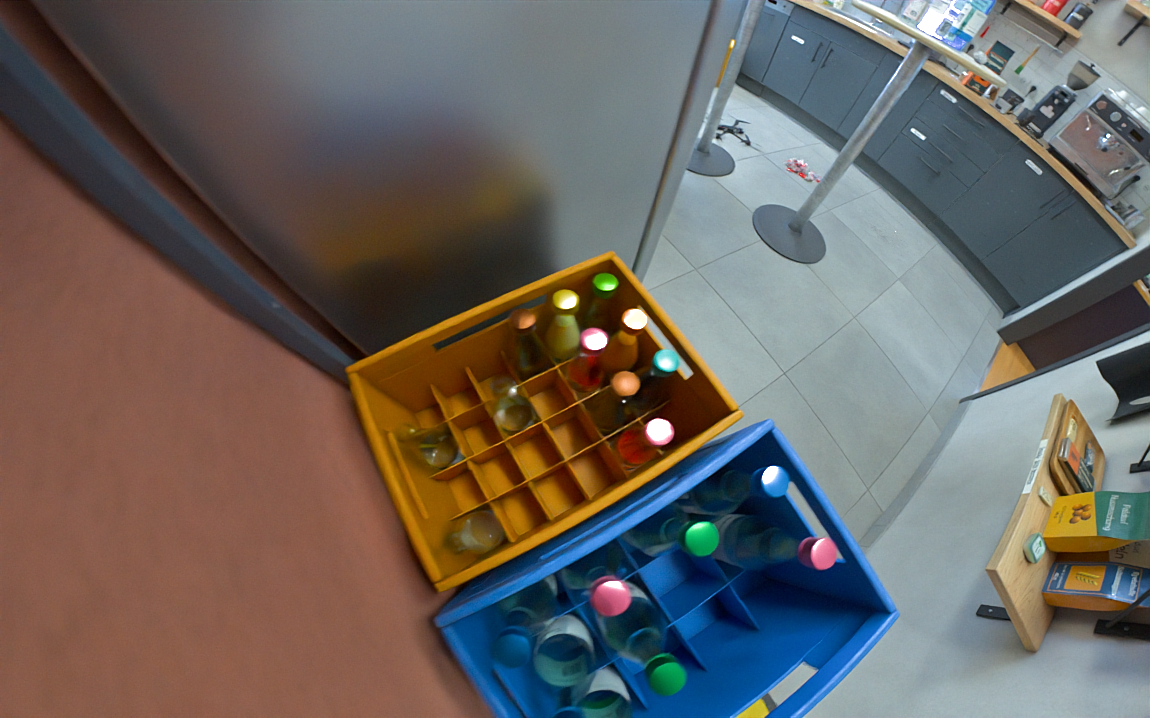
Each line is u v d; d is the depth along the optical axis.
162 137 0.153
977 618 0.403
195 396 0.173
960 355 1.364
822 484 1.074
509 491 0.488
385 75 0.221
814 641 0.295
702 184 1.753
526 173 0.396
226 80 0.155
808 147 2.105
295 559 0.190
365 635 0.203
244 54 0.149
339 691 0.144
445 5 0.194
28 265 0.074
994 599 0.406
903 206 1.904
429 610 0.317
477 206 0.402
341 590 0.215
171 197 0.200
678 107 0.406
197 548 0.122
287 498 0.220
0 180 0.059
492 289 0.567
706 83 0.385
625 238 0.640
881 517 1.004
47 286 0.084
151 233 0.153
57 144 0.080
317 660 0.148
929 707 0.319
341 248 0.343
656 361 0.424
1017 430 0.762
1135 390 0.398
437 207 0.372
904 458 1.117
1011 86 1.108
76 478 0.076
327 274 0.360
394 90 0.236
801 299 1.437
